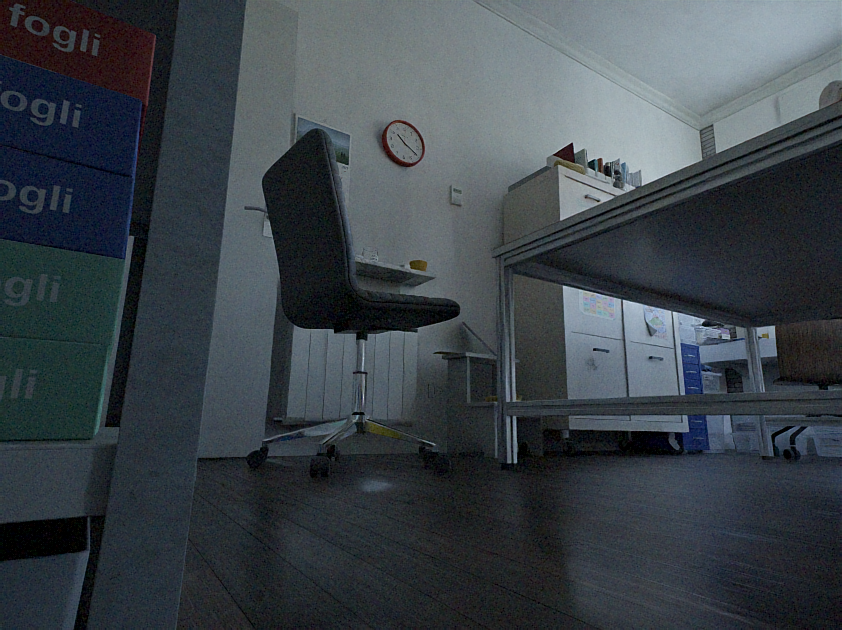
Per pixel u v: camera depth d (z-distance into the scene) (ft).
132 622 0.742
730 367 13.889
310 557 1.760
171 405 0.814
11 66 0.928
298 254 5.454
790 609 1.368
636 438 10.812
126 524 0.757
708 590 1.499
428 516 2.572
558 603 1.350
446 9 10.466
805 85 13.193
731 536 2.278
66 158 0.947
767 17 11.717
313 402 7.097
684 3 11.328
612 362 8.990
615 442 10.984
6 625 0.847
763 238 5.366
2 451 0.708
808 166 3.918
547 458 7.549
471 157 10.142
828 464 7.970
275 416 7.157
